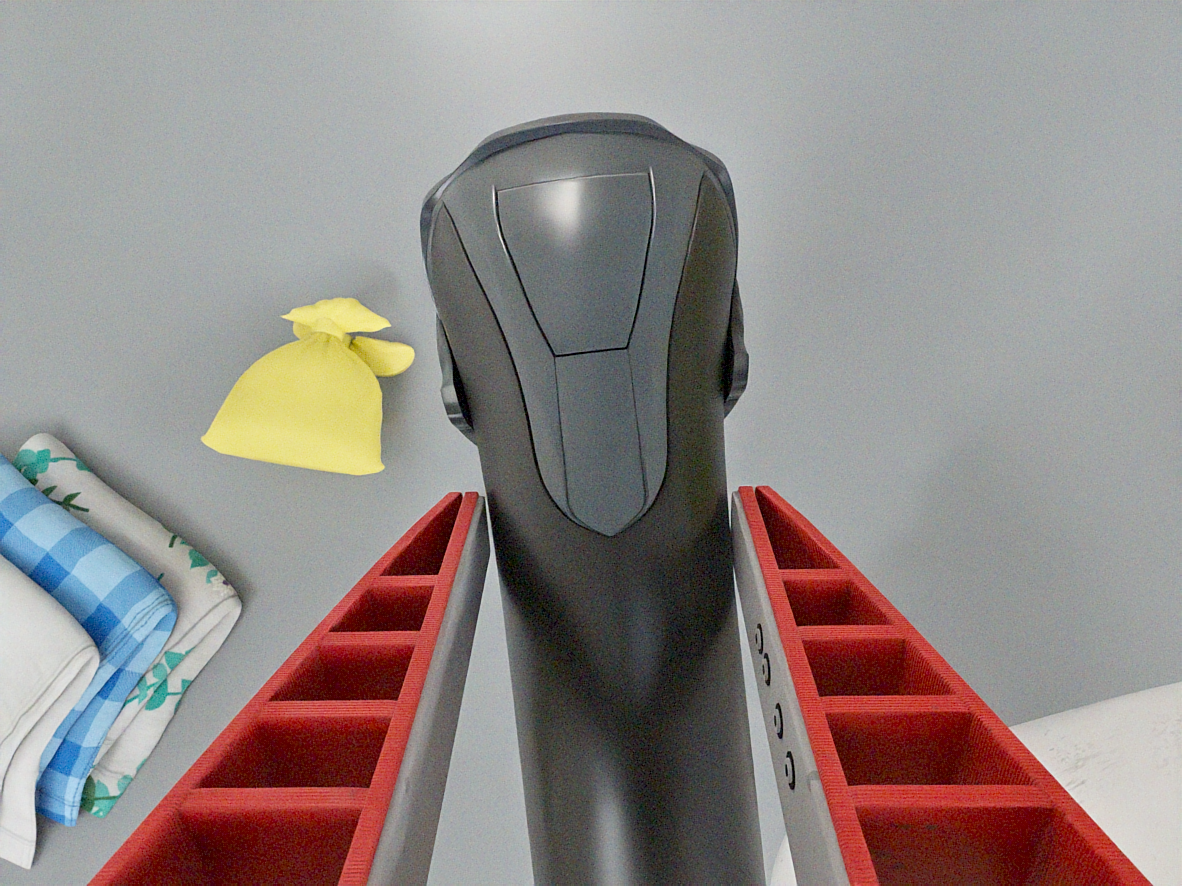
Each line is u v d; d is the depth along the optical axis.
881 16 0.596
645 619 0.116
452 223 0.147
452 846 0.465
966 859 0.080
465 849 0.464
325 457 0.493
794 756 0.088
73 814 0.476
